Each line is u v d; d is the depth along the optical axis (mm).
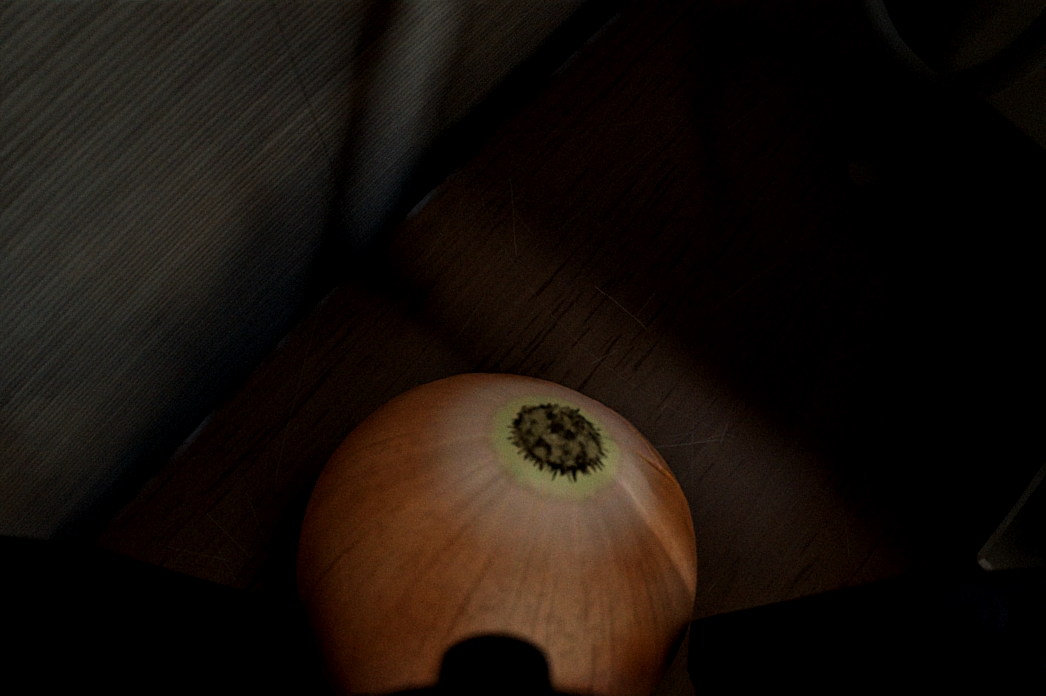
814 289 224
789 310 222
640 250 225
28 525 193
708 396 215
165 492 206
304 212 202
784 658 115
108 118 122
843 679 99
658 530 139
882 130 237
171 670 106
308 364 215
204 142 148
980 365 219
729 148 234
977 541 199
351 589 134
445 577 127
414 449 139
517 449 133
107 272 151
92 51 109
